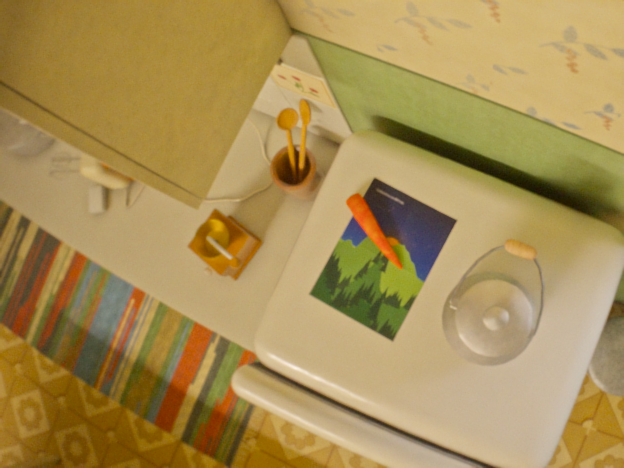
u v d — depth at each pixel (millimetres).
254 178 1357
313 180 1236
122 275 1280
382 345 890
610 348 1804
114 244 1302
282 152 1230
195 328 2061
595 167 850
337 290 914
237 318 1260
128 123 526
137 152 559
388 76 843
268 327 899
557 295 916
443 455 858
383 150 985
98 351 2017
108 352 2019
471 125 900
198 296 1272
